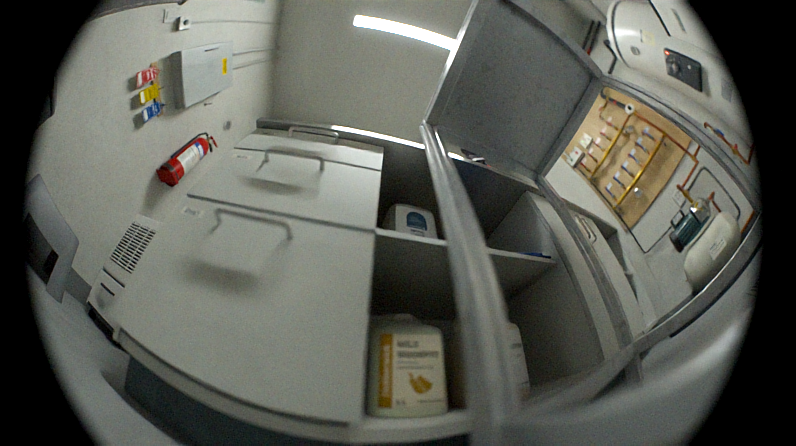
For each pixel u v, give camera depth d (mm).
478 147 638
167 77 482
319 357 234
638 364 179
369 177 538
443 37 1405
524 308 680
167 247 244
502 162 672
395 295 700
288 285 292
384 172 771
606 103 972
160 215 750
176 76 519
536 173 692
